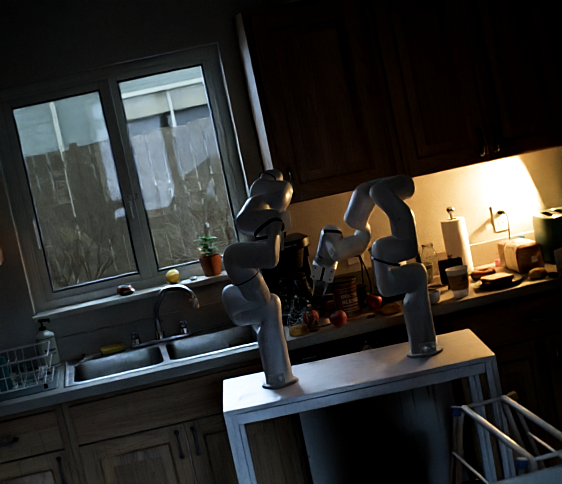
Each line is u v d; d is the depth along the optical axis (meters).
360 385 4.216
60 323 5.302
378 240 4.339
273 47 4.953
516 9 5.059
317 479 4.905
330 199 5.392
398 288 4.353
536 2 5.065
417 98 5.049
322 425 4.881
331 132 5.019
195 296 5.365
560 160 5.510
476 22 5.042
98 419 4.753
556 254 4.981
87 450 4.762
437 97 5.060
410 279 4.356
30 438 4.727
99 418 4.754
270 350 4.382
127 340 5.328
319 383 4.330
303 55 4.966
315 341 4.807
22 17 5.123
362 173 5.056
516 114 5.113
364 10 5.000
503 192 5.492
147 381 4.739
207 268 5.354
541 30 5.082
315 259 4.713
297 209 5.378
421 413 4.929
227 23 5.241
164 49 5.219
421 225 5.460
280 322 4.389
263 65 4.949
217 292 5.376
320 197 5.065
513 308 4.921
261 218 4.155
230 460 4.844
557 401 4.995
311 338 4.803
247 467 4.245
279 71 4.968
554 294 4.939
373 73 5.031
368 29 5.009
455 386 4.949
